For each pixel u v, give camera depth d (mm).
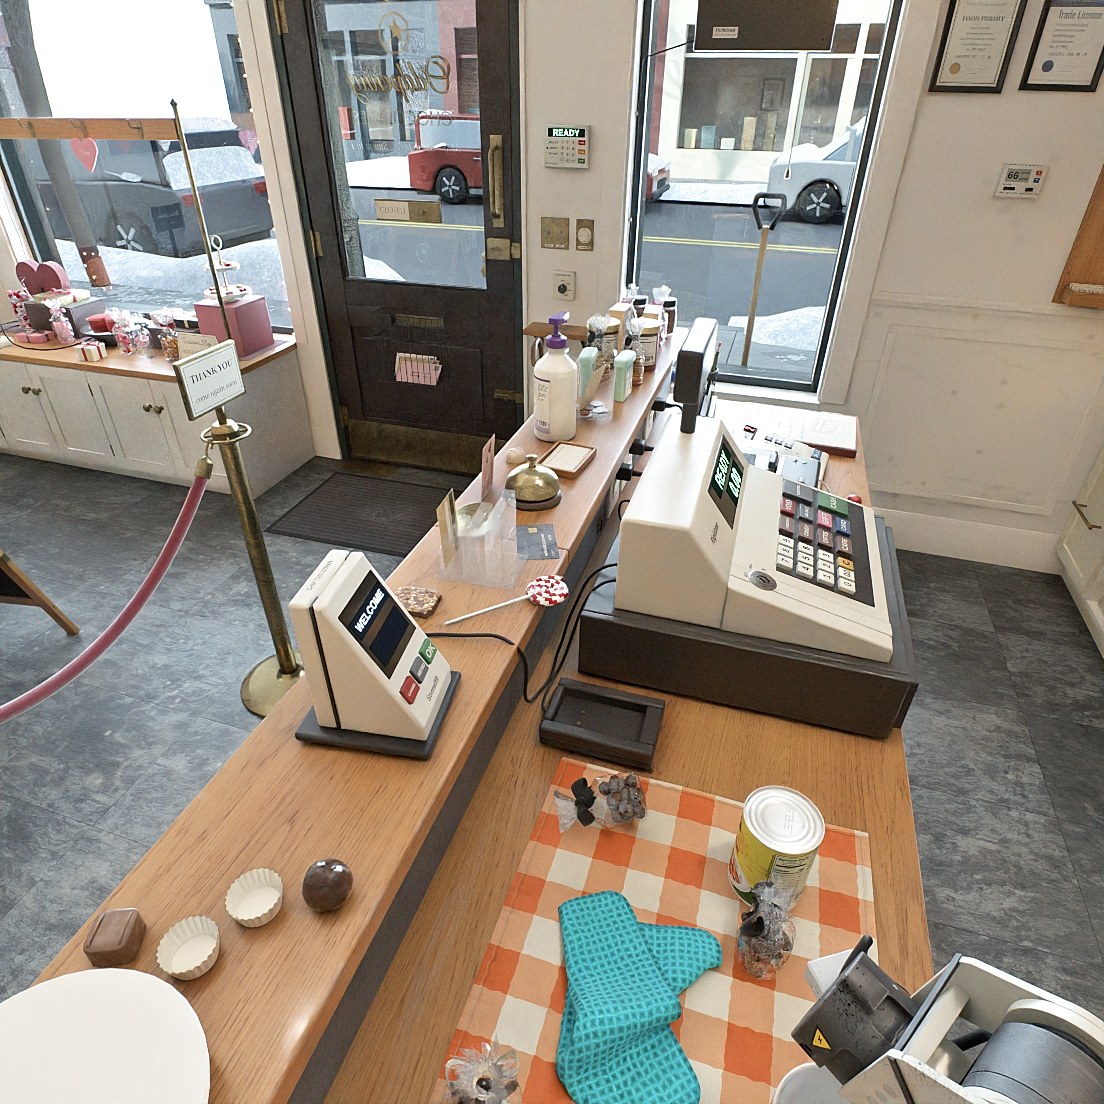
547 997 623
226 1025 443
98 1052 399
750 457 1281
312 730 635
